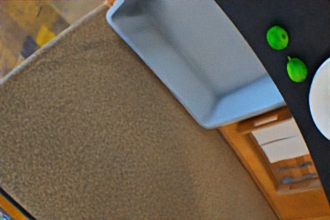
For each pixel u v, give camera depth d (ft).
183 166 3.059
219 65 2.854
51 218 2.325
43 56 2.622
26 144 2.365
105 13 3.120
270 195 3.711
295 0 1.061
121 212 2.593
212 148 3.363
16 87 2.431
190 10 2.600
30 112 2.438
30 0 6.354
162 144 2.992
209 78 3.075
